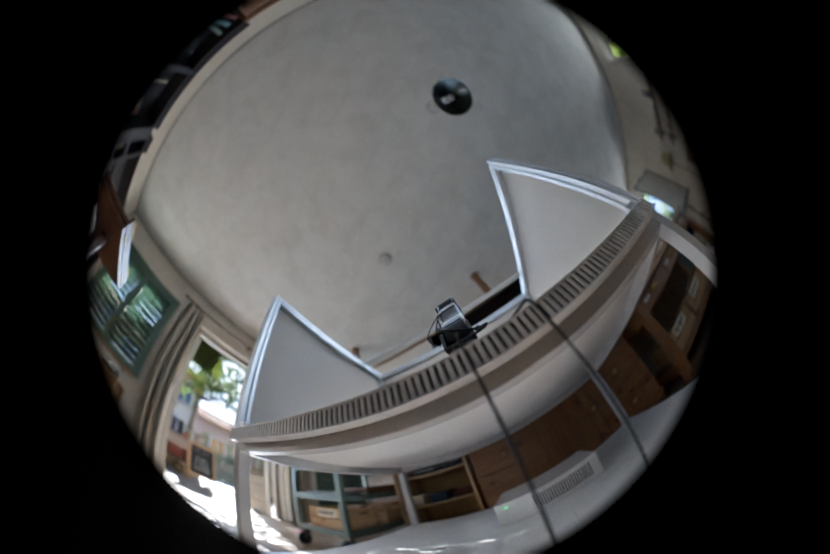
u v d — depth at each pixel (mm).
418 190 1993
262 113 1230
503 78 1399
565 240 696
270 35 694
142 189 935
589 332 367
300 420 304
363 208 1979
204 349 2138
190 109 823
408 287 2589
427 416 259
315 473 1721
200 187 1365
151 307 1066
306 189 1752
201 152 1178
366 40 1035
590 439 541
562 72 1257
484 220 2316
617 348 773
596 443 492
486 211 2259
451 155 1854
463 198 2125
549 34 846
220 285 1991
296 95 1236
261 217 1764
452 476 1095
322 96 1311
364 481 1298
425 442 499
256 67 901
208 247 1719
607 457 244
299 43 887
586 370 710
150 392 571
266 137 1376
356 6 707
